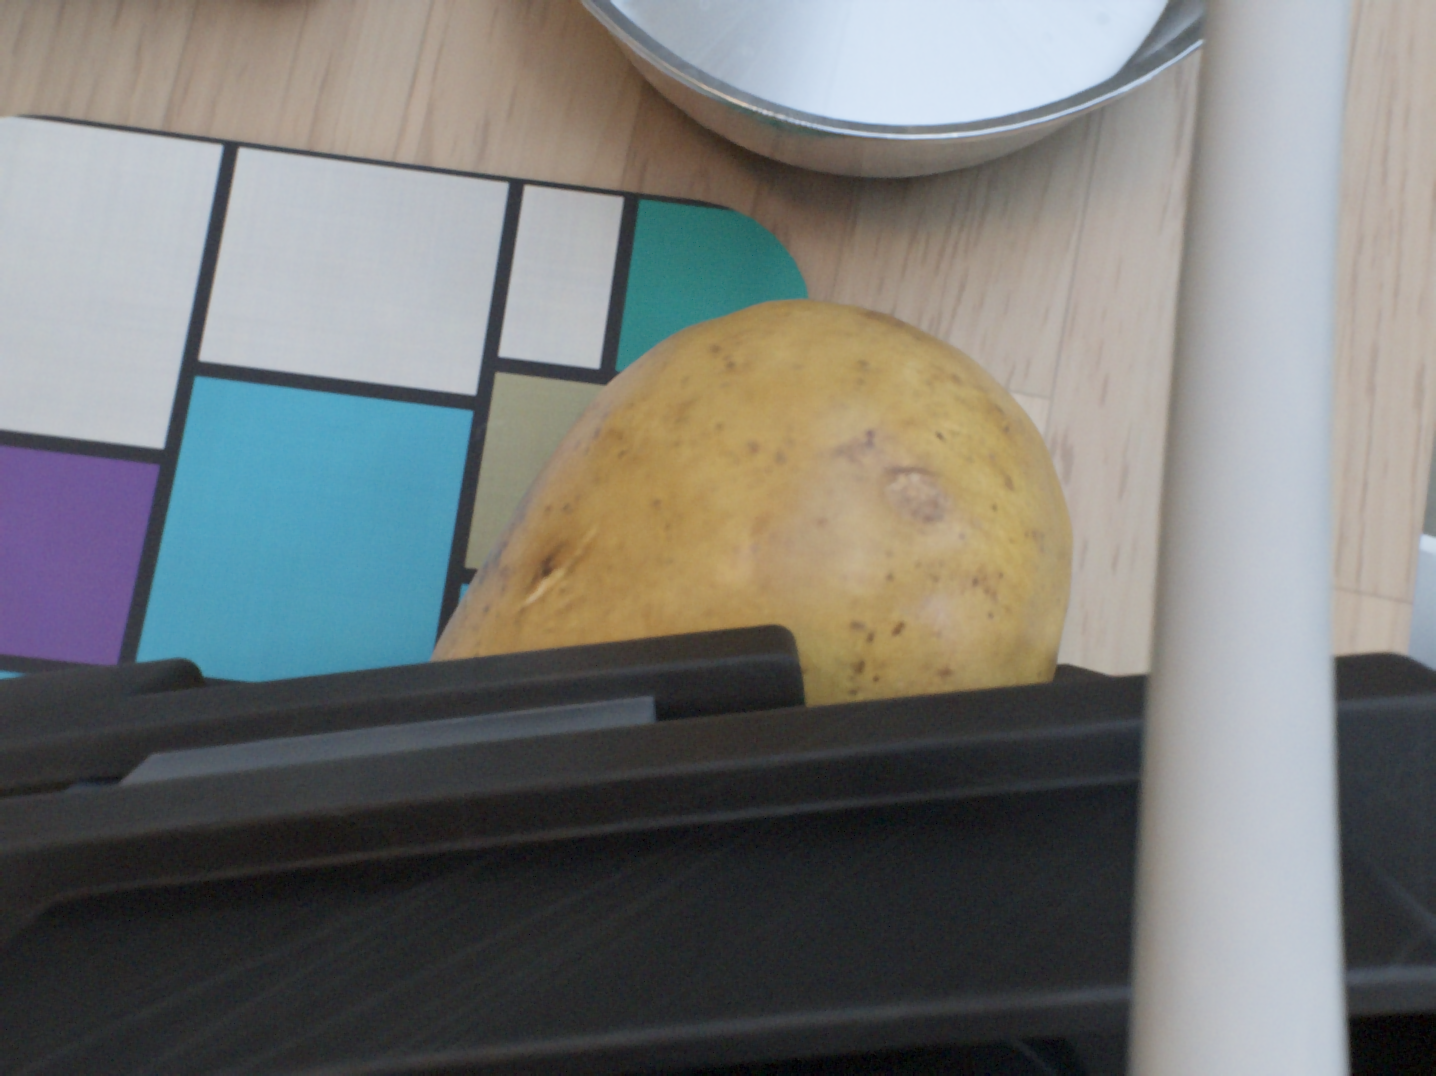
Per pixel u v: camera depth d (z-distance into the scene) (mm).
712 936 54
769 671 81
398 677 86
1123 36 180
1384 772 65
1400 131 191
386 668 88
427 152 191
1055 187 190
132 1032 53
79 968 59
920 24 181
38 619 177
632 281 185
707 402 113
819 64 180
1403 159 190
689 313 184
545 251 186
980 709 68
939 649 108
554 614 114
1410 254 188
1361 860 57
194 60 194
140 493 180
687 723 71
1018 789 65
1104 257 188
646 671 81
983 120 149
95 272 186
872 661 106
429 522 179
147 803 69
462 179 188
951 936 52
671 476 110
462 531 179
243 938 60
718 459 109
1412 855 66
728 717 71
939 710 68
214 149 189
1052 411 184
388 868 65
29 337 184
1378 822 66
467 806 65
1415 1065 57
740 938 54
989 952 51
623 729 71
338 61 194
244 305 185
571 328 184
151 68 193
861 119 178
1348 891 53
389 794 66
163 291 185
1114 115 192
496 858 64
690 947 54
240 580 178
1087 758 65
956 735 65
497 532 179
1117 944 51
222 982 56
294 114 192
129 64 193
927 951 52
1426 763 65
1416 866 66
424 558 178
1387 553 181
